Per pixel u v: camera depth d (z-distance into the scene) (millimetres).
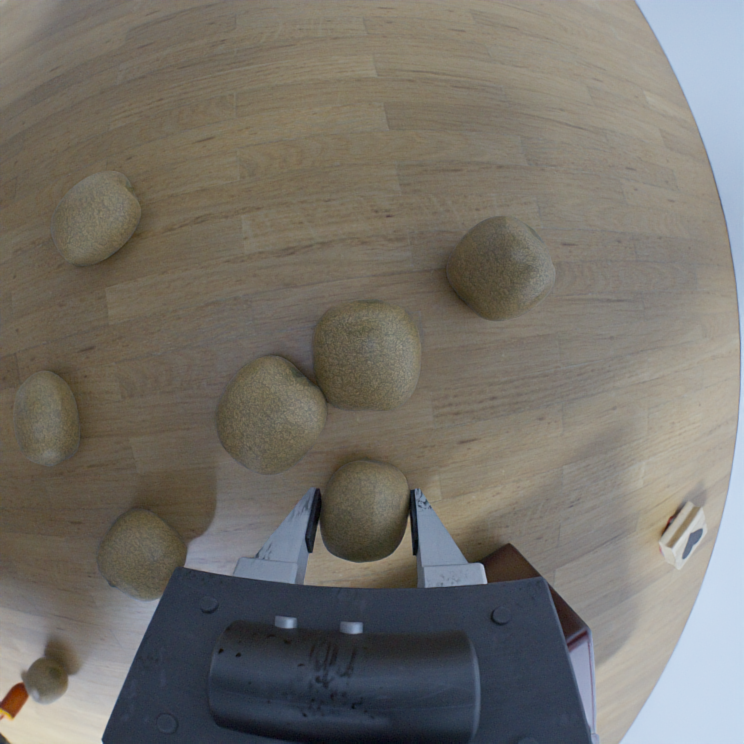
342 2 154
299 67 159
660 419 212
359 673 64
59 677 158
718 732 151
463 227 180
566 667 68
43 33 121
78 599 176
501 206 181
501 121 176
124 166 154
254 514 184
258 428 139
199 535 182
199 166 161
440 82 169
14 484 163
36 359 159
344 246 175
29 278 153
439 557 127
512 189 181
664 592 242
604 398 202
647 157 190
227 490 181
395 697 59
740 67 117
